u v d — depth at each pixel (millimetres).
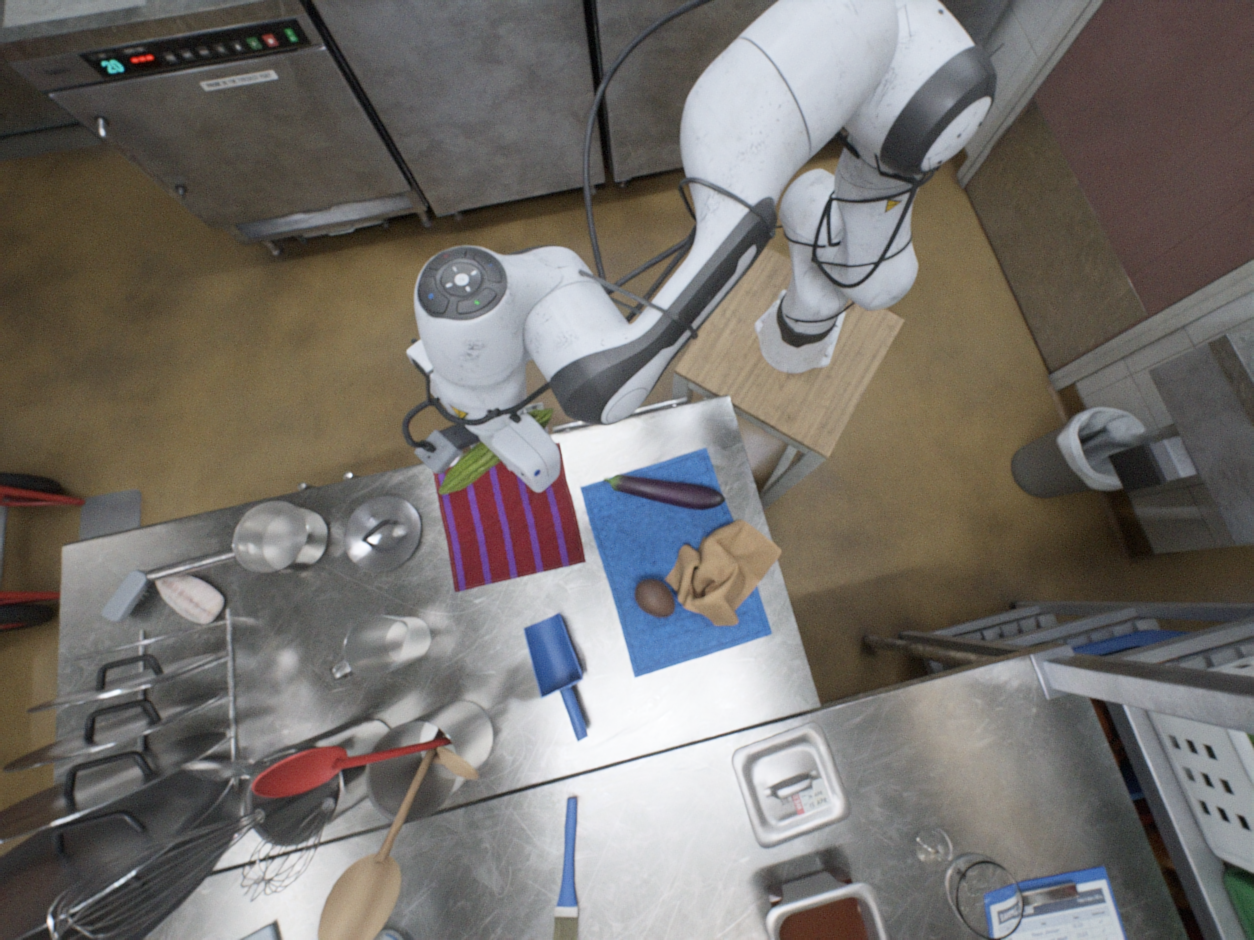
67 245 2092
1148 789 912
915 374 1986
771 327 1049
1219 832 841
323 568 906
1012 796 873
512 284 401
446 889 833
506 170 1859
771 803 863
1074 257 1773
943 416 1945
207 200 1696
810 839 855
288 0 1253
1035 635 1285
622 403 452
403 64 1448
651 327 429
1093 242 1696
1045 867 848
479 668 868
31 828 597
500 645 877
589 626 886
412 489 942
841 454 1905
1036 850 854
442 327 389
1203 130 1344
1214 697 636
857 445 1914
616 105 1720
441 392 492
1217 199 1349
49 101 2128
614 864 844
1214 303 1399
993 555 1819
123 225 2117
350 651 780
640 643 876
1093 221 1680
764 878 841
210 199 1695
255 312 2026
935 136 438
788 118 391
